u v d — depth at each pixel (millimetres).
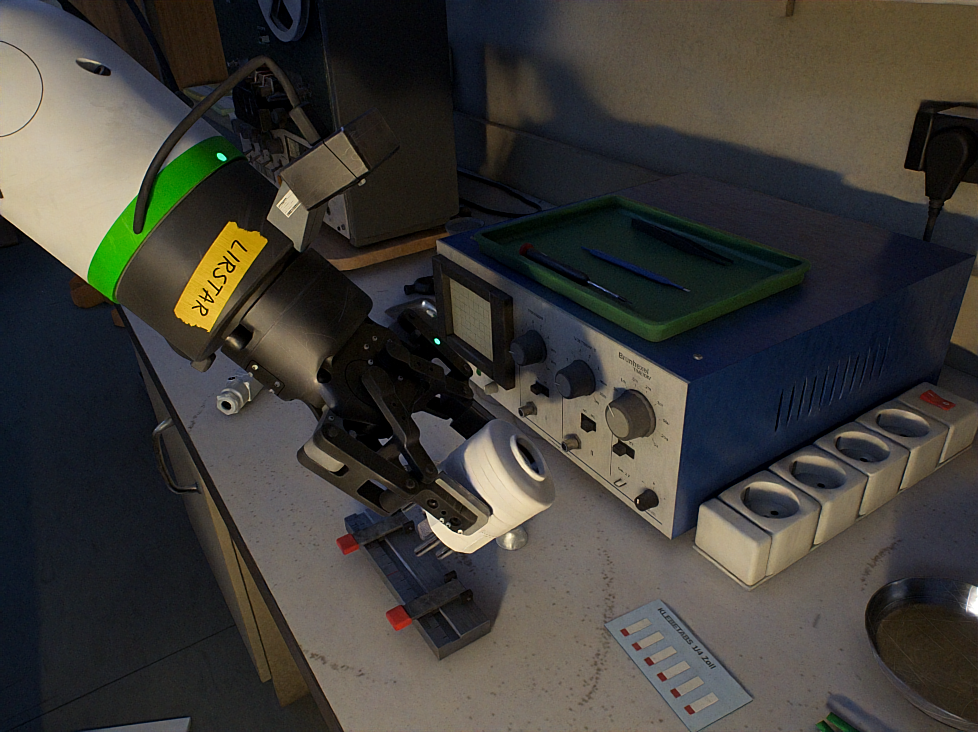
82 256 360
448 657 491
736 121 917
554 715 452
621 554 563
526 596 532
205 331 368
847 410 624
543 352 618
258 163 1273
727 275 616
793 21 814
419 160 1010
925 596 493
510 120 1321
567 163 1190
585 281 605
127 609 1583
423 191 1033
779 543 521
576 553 566
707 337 536
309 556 576
